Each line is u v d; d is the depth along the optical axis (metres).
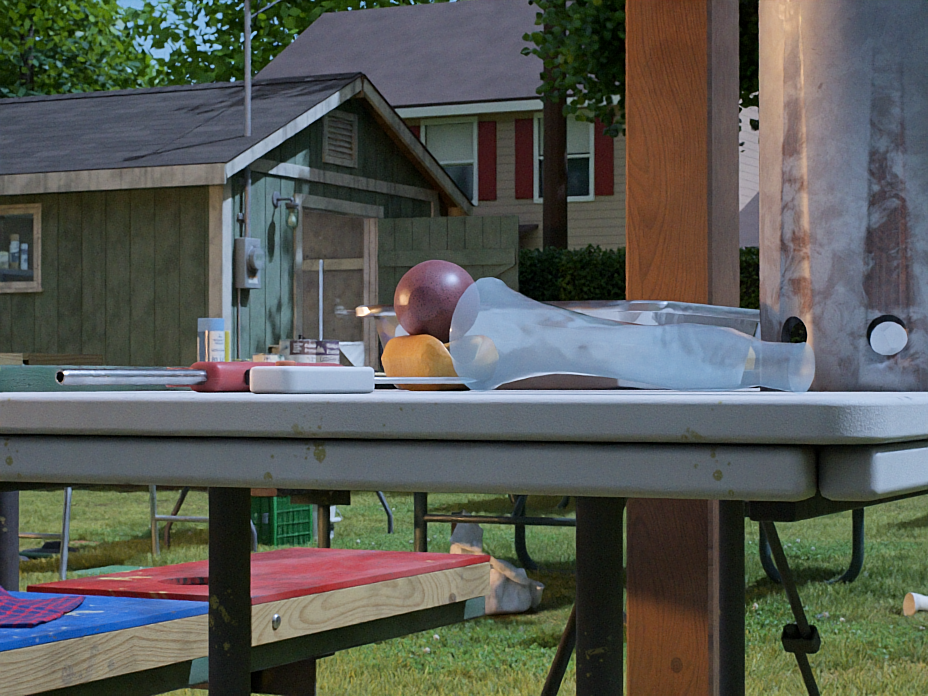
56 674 1.945
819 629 6.039
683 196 3.142
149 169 13.839
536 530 10.099
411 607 2.596
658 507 3.153
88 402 1.045
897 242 1.299
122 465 1.040
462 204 16.779
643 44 3.173
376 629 2.586
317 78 15.334
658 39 3.162
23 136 15.348
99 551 8.320
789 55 1.341
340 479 0.985
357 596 2.471
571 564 7.953
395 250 15.780
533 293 16.431
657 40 3.163
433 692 4.777
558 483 0.936
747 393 1.163
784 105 1.345
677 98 3.148
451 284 1.425
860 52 1.307
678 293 3.143
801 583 7.095
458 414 0.954
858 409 0.881
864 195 1.305
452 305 1.423
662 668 3.147
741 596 1.994
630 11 3.183
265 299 14.415
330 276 17.105
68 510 7.369
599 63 15.959
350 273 17.022
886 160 1.301
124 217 14.260
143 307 14.182
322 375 1.124
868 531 9.764
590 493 0.931
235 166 13.699
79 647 1.978
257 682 2.502
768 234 1.364
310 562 2.691
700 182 3.130
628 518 3.174
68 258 14.462
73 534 9.780
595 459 0.928
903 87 1.300
